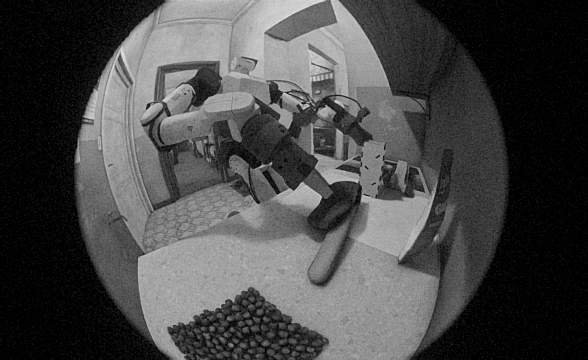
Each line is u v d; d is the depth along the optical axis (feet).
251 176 1.955
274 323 0.283
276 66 4.468
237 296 0.381
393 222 0.807
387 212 0.929
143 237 2.842
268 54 3.993
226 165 2.370
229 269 0.567
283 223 0.940
